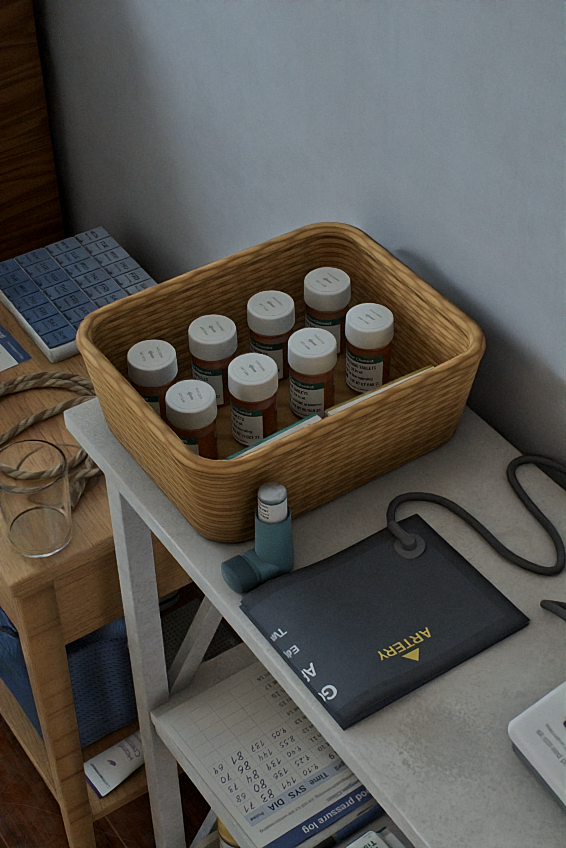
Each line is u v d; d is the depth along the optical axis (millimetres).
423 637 1116
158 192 1775
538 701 1026
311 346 1251
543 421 1264
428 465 1260
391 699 1076
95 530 1518
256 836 1454
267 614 1130
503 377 1290
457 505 1215
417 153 1268
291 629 1117
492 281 1247
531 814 1007
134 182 1826
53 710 1644
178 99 1627
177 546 1197
